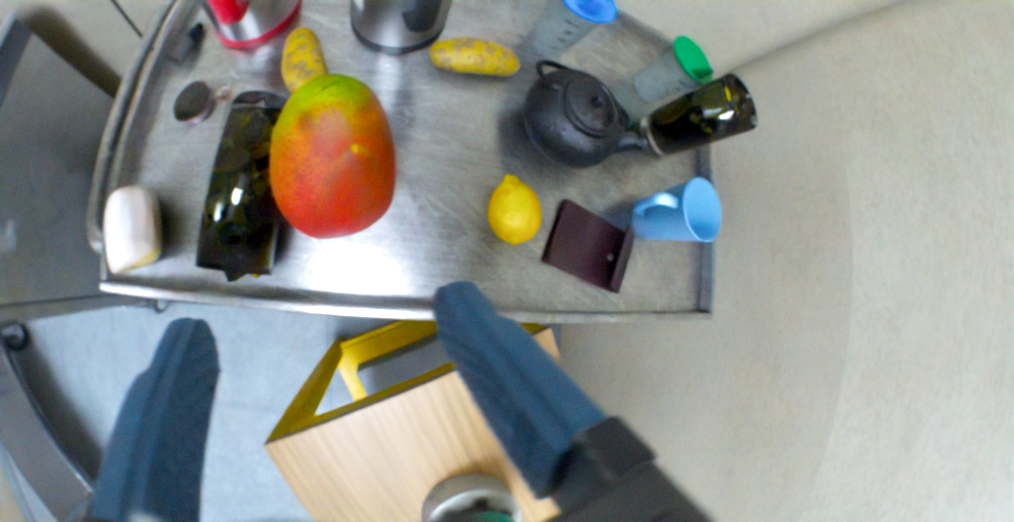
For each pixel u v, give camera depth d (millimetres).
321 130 168
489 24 342
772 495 422
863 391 312
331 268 287
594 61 399
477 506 381
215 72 224
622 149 341
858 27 256
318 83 164
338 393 1052
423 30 227
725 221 617
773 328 500
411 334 1012
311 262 280
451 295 83
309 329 1019
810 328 426
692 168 467
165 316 785
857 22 254
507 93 352
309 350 1017
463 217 335
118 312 678
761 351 519
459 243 334
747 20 396
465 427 432
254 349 936
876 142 292
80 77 188
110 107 331
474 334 70
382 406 391
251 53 239
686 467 643
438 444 418
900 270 272
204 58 215
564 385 58
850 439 313
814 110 396
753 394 521
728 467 537
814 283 425
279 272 268
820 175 406
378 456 386
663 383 759
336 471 363
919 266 239
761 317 527
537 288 366
